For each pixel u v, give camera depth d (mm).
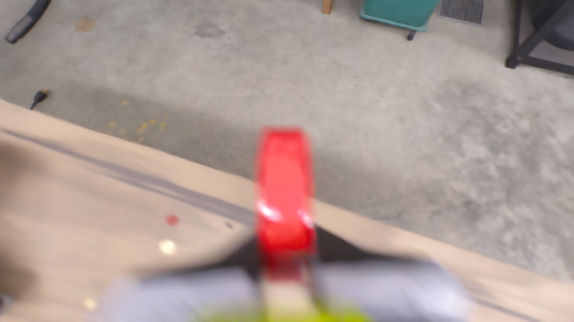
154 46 1369
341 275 94
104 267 308
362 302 86
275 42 1388
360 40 1398
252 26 1424
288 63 1342
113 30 1402
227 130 1208
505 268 312
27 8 1446
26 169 347
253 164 1152
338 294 87
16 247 314
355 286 89
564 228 1072
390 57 1361
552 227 1073
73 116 1224
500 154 1180
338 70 1330
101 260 310
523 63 1355
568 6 1068
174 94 1271
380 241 321
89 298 297
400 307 87
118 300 88
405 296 85
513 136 1212
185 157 1160
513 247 1044
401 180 1134
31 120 372
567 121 1241
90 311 292
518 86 1306
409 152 1179
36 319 289
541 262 1027
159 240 318
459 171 1151
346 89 1291
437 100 1274
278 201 122
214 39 1390
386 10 1292
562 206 1103
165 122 1218
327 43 1389
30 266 307
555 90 1300
